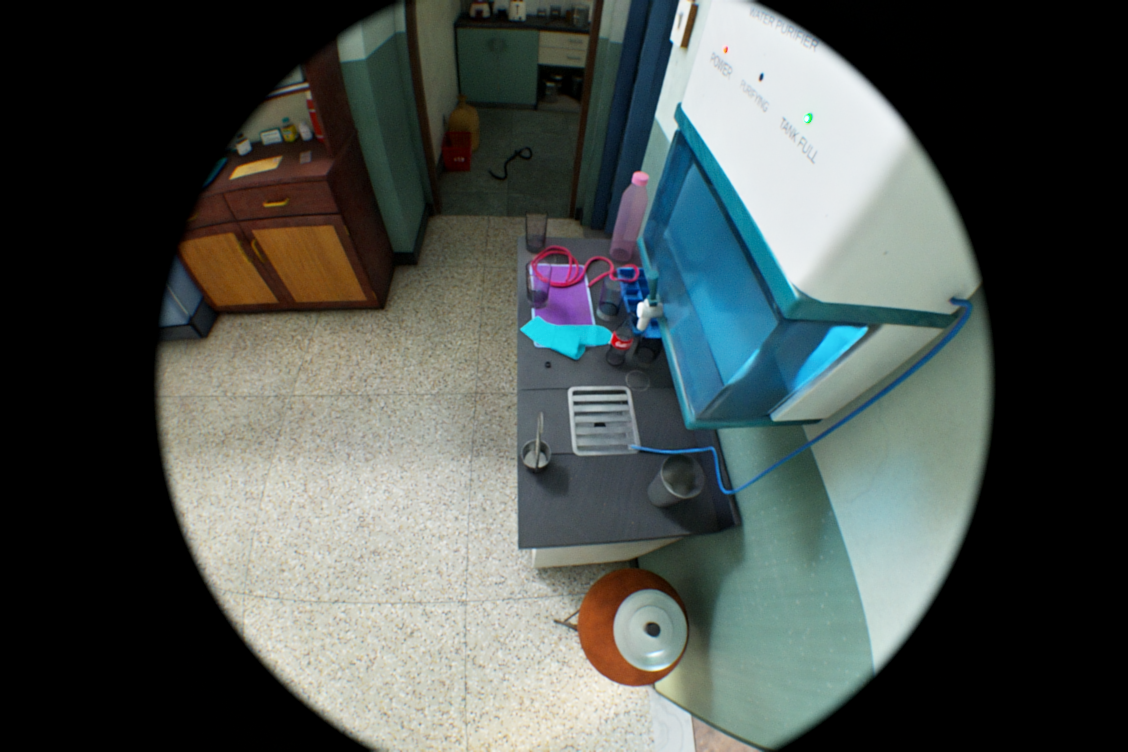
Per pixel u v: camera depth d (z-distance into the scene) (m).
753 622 0.657
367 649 1.196
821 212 0.239
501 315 2.089
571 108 3.654
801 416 0.468
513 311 2.115
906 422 0.378
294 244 1.521
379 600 1.291
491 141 3.166
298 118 1.388
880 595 0.392
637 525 0.748
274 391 1.678
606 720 1.169
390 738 1.041
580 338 0.973
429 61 2.235
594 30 1.656
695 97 0.410
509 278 2.252
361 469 1.544
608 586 0.879
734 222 0.351
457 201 2.619
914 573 0.347
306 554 1.333
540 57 3.174
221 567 1.233
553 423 0.848
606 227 2.549
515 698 1.180
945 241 0.217
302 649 1.150
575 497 0.765
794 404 0.433
